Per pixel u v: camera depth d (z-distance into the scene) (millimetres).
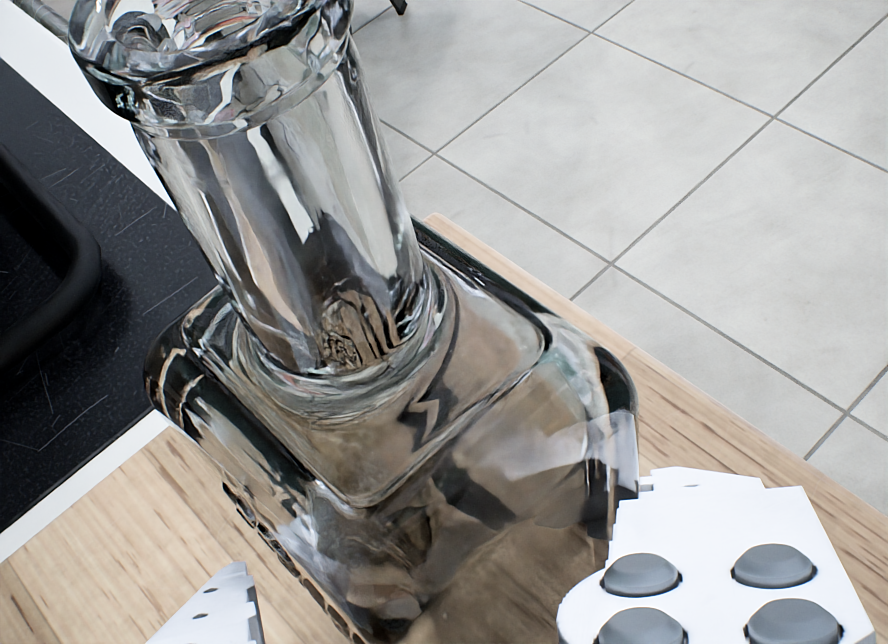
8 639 224
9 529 255
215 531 232
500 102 1702
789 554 71
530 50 1772
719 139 1546
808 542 76
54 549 237
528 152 1610
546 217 1514
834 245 1377
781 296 1341
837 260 1360
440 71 1784
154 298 295
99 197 330
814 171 1468
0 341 275
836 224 1399
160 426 267
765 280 1363
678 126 1581
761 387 1261
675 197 1489
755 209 1444
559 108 1661
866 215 1398
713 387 1275
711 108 1592
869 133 1494
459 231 276
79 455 264
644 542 81
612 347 242
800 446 1201
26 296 307
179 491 241
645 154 1556
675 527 84
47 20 671
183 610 115
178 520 236
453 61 1795
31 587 232
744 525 82
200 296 292
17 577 234
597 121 1624
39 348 292
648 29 1746
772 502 86
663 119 1597
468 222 1539
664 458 221
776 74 1612
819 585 68
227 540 230
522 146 1621
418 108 1732
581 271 1435
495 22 1844
